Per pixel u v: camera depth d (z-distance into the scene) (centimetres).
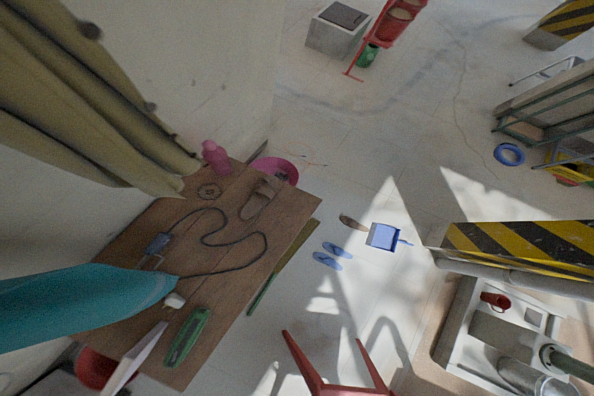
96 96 22.1
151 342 54.9
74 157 24.4
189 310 66.5
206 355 63.3
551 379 123.0
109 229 65.7
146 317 64.6
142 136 30.0
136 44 35.4
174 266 70.0
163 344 62.9
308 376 97.4
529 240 102.0
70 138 22.4
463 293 146.9
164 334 63.8
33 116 18.8
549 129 197.6
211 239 74.0
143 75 40.2
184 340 59.5
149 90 43.6
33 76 16.5
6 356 66.0
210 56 51.4
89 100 22.0
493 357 135.8
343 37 188.5
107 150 25.9
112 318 45.6
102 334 62.1
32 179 36.2
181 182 45.1
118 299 43.9
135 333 63.0
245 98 82.1
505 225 116.9
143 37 35.5
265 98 99.2
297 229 78.7
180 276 69.2
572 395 115.4
